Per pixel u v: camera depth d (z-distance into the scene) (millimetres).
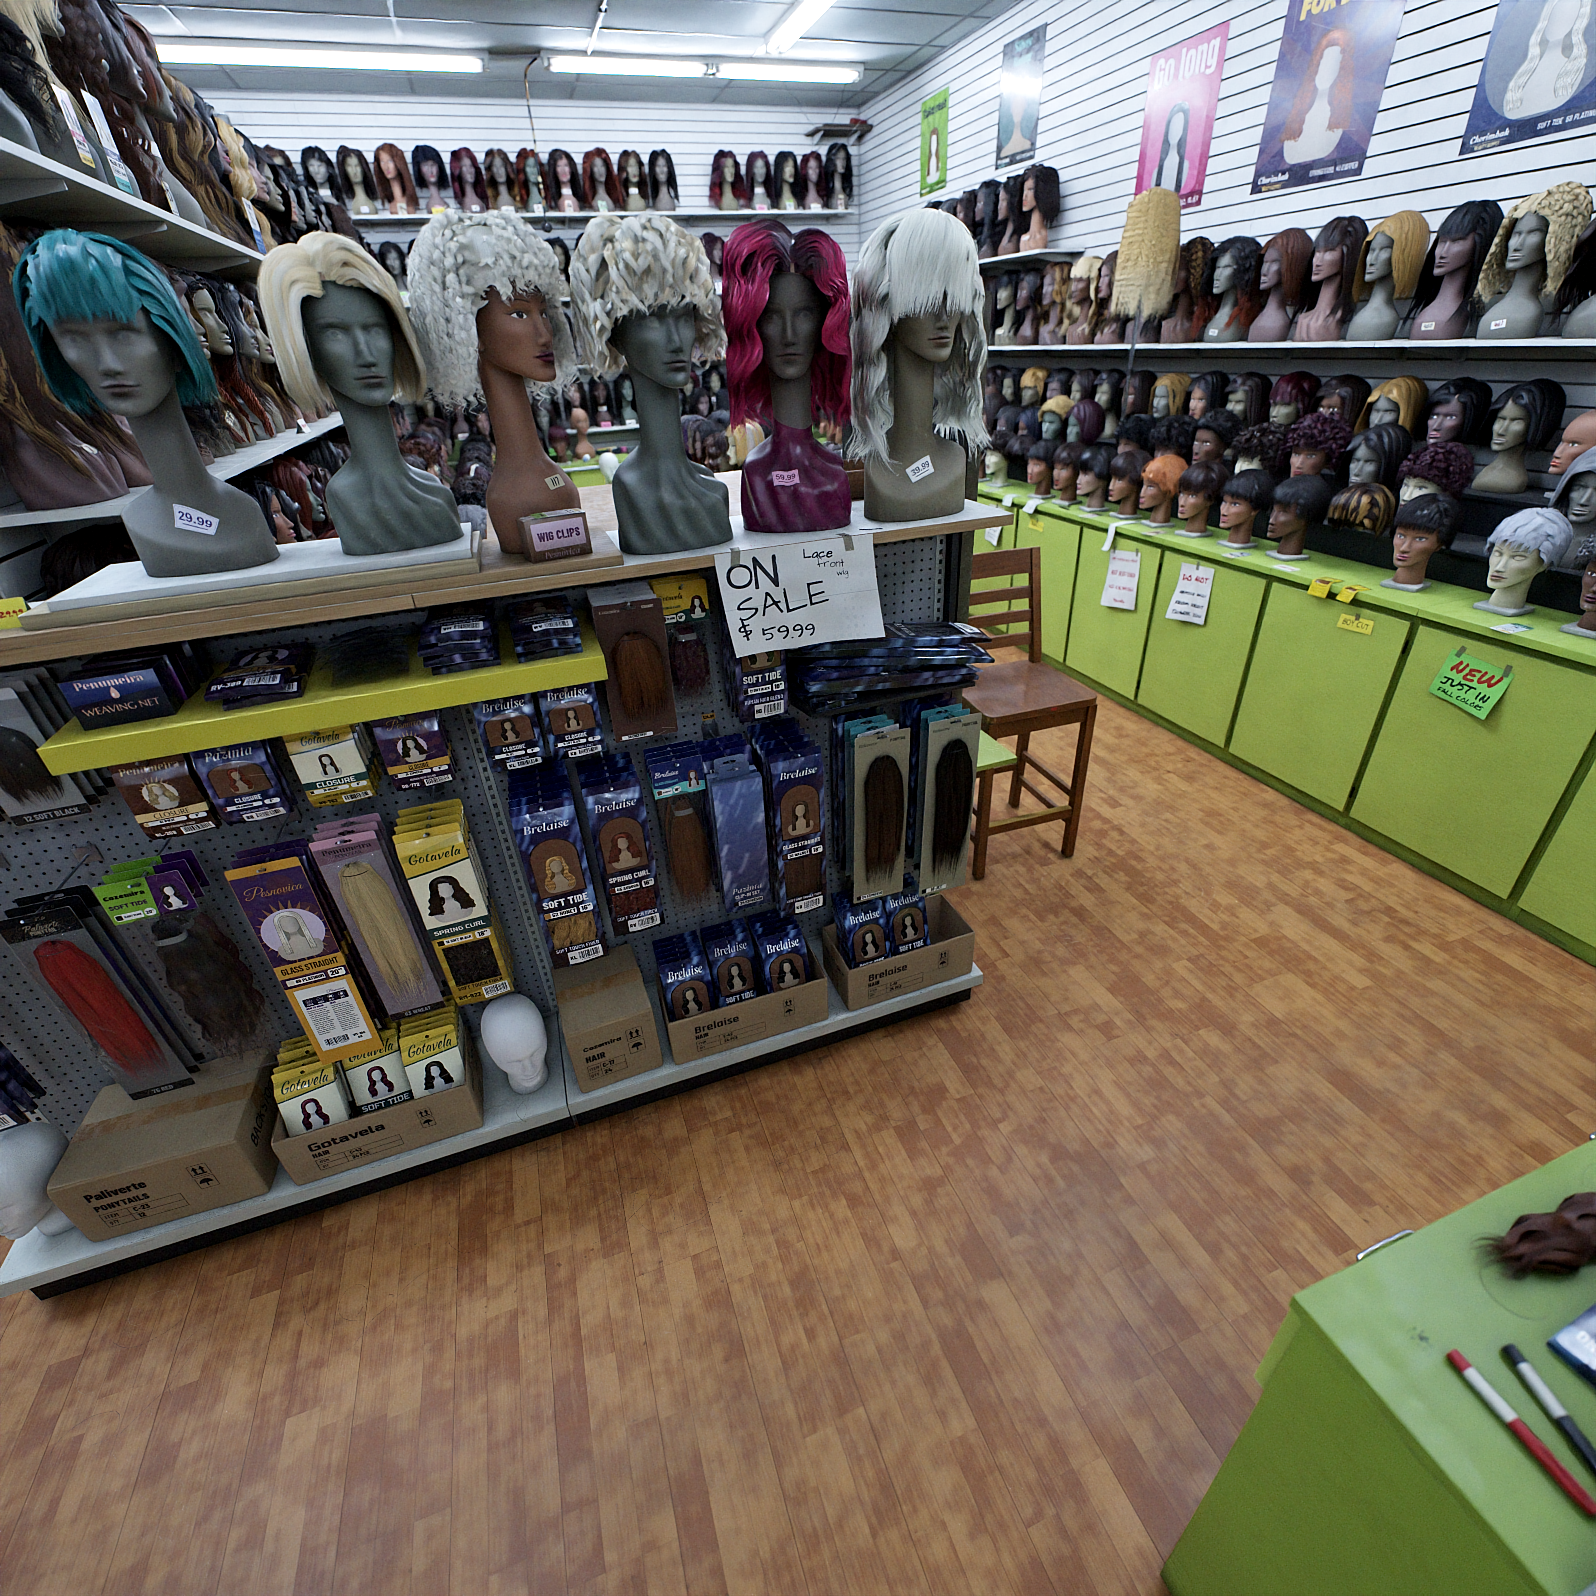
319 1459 1465
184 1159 1666
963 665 1940
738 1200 1870
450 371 1280
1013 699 2669
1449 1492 719
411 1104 1800
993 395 5232
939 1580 1282
